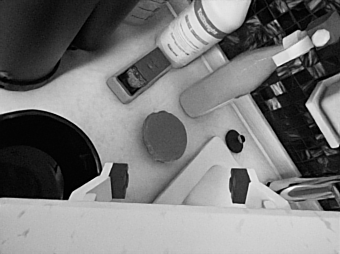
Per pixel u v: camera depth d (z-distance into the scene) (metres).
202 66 0.567
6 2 0.218
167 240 0.122
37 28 0.239
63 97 0.366
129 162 0.397
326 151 0.543
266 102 0.564
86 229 0.125
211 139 0.503
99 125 0.386
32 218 0.130
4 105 0.320
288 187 0.532
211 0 0.398
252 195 0.173
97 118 0.387
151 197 0.401
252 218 0.135
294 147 0.578
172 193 0.411
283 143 0.590
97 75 0.409
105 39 0.400
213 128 0.530
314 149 0.555
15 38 0.251
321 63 0.472
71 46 0.381
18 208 0.135
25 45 0.259
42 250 0.115
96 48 0.414
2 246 0.116
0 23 0.239
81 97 0.382
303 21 0.455
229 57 0.560
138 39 0.481
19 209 0.134
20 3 0.215
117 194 0.180
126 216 0.133
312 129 0.537
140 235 0.124
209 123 0.527
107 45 0.436
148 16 0.471
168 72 0.502
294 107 0.536
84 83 0.392
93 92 0.396
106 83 0.414
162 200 0.397
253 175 0.180
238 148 0.545
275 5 0.467
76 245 0.118
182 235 0.125
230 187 0.190
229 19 0.403
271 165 0.609
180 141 0.435
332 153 0.538
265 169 0.592
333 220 0.136
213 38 0.435
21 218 0.129
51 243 0.118
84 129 0.371
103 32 0.375
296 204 0.622
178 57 0.481
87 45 0.396
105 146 0.382
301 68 0.493
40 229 0.124
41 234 0.122
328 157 0.547
